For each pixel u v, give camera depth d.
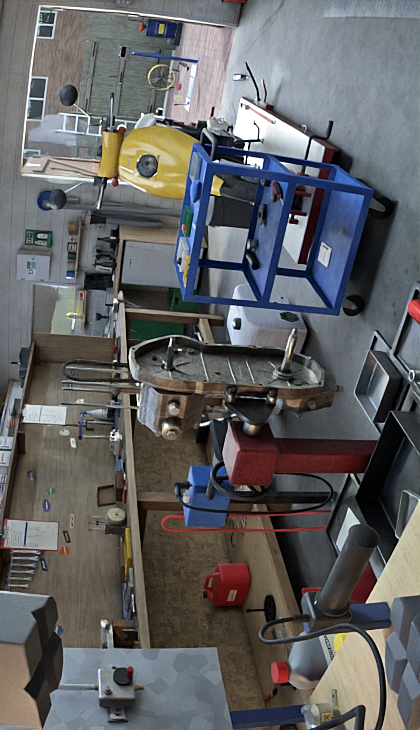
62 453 4.150
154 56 7.595
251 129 3.960
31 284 6.506
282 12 3.941
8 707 0.078
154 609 3.157
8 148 5.672
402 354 1.123
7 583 3.091
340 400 2.737
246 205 4.225
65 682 0.658
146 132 2.990
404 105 2.240
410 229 2.195
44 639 0.087
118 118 11.287
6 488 3.457
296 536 3.136
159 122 3.869
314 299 3.132
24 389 4.370
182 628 3.078
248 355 1.277
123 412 3.711
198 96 7.406
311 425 3.060
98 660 0.696
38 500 3.709
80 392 4.837
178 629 3.068
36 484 3.830
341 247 2.502
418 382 1.059
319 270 2.733
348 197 2.451
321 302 3.036
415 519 0.655
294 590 3.089
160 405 1.115
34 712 0.078
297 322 3.178
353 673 0.751
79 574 3.267
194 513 1.327
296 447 1.113
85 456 4.172
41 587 3.128
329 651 1.006
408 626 0.086
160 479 4.112
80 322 6.865
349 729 0.734
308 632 0.651
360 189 2.217
